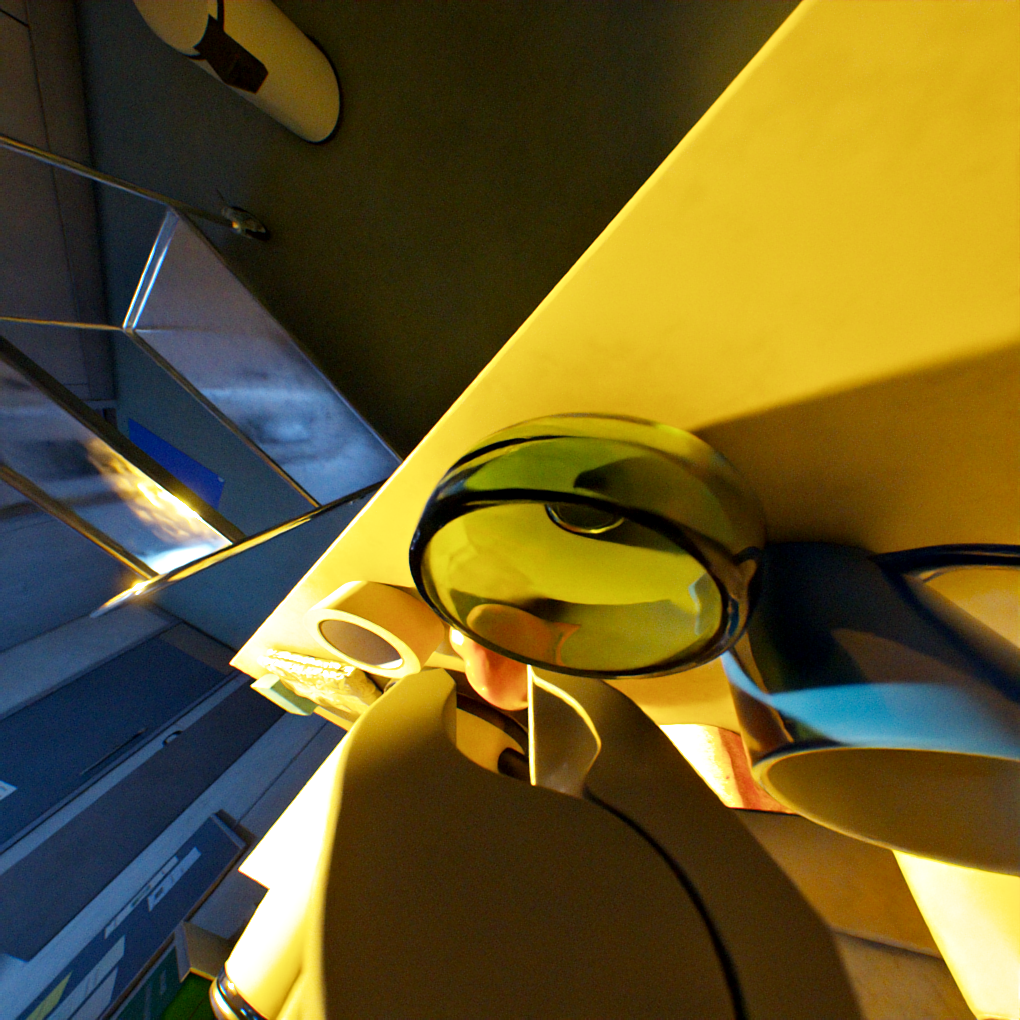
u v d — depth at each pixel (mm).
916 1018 191
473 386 142
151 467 500
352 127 730
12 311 1103
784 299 97
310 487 1174
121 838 1807
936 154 76
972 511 114
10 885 1562
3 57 749
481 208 746
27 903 1557
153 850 1683
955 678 73
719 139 84
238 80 583
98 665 2992
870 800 100
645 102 590
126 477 546
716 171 87
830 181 82
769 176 85
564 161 663
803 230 88
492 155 690
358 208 818
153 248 789
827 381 105
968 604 134
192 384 1044
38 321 840
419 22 613
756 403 115
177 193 928
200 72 753
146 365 1380
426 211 780
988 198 77
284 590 2307
